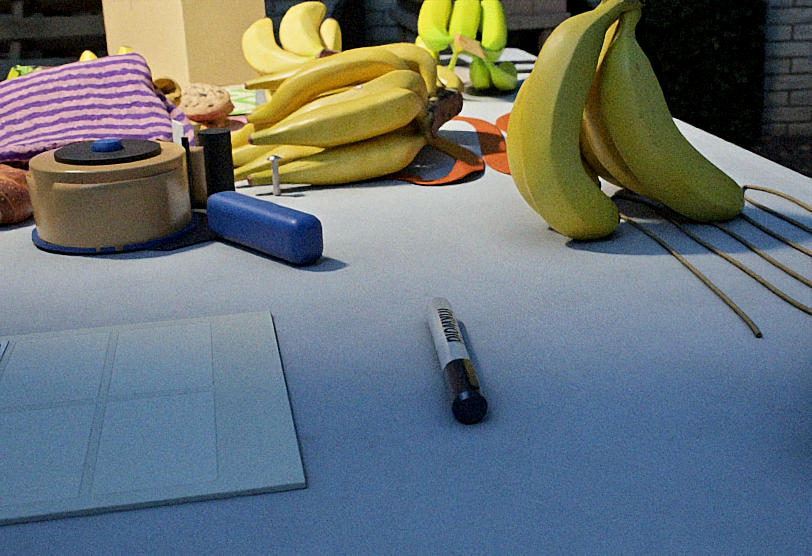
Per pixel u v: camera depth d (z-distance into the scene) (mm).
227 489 452
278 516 436
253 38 1284
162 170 805
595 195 761
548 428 501
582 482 453
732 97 4508
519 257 751
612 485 450
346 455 484
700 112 4480
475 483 456
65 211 790
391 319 645
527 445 486
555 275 711
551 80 742
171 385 557
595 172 887
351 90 990
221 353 596
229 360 586
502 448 484
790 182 922
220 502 449
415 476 463
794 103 4826
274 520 434
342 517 434
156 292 710
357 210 889
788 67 4783
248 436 498
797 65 4780
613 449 479
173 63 1555
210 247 804
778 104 4828
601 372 559
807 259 722
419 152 1098
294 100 1021
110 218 788
